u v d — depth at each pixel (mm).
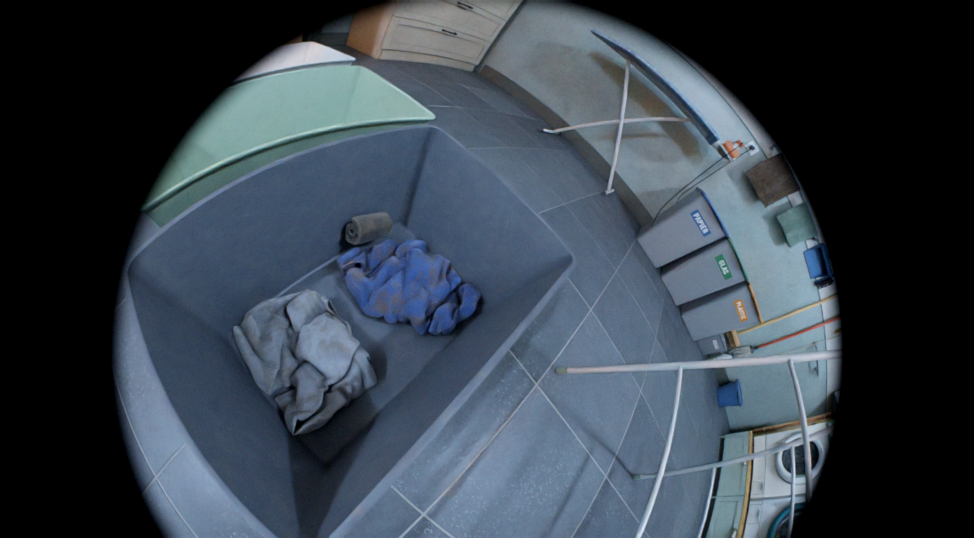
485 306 583
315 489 252
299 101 321
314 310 385
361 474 221
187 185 133
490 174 373
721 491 1116
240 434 190
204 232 169
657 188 1298
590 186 1272
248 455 178
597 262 953
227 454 145
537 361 636
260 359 314
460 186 417
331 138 269
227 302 278
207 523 206
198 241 168
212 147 239
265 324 341
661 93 781
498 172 826
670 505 824
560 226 897
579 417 657
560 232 880
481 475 486
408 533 385
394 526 379
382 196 427
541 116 1432
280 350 340
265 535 120
